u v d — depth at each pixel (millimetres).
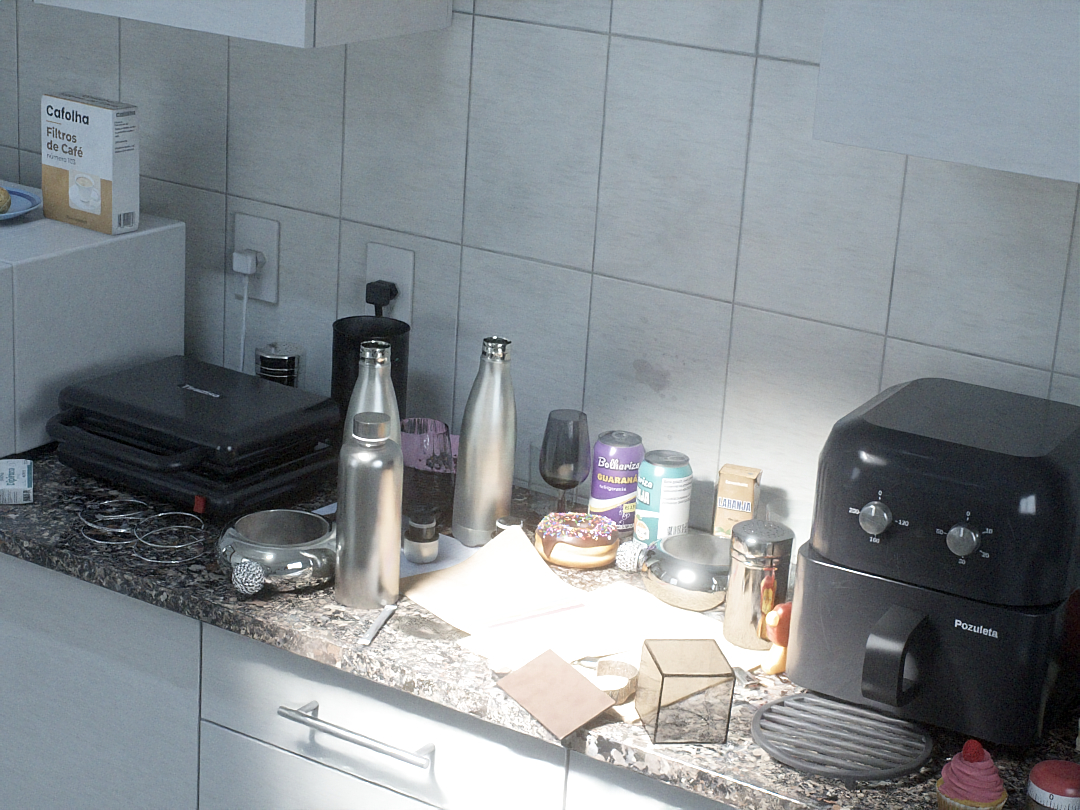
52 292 2798
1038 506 2079
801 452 2620
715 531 2605
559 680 2227
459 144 2794
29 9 3158
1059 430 2185
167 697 2561
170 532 2617
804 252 2556
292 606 2426
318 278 2975
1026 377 2439
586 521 2615
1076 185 2357
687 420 2699
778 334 2600
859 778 2080
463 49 2757
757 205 2576
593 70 2658
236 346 3088
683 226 2638
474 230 2812
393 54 2819
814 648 2219
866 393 2554
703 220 2621
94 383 2766
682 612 2460
